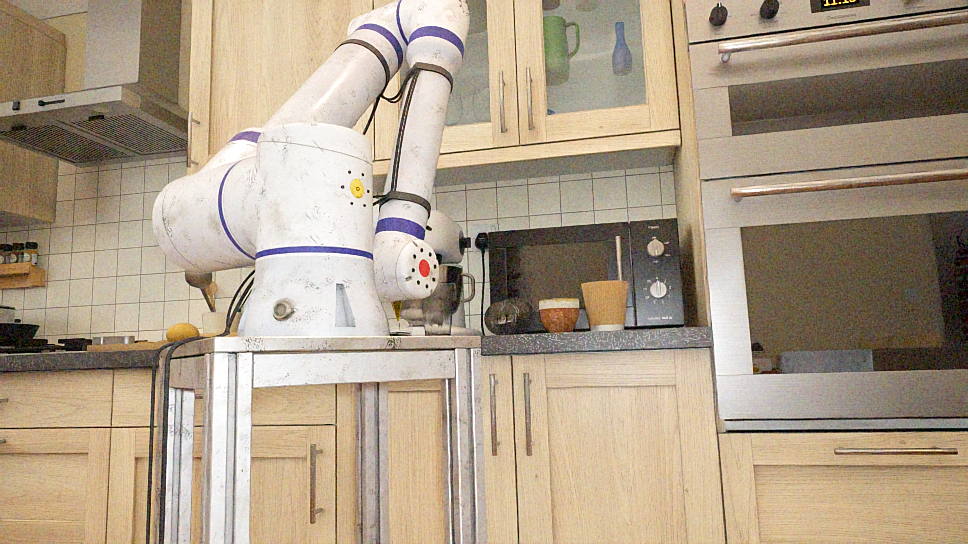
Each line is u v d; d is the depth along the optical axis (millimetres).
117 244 2358
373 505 1022
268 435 1512
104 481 1593
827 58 1317
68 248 2404
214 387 660
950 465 1208
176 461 876
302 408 1501
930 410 1197
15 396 1683
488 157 1747
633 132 1663
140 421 1592
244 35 1974
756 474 1279
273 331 792
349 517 1443
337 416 1480
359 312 827
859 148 1282
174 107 2213
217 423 657
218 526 645
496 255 1625
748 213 1313
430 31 1248
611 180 1986
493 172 1969
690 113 1417
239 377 675
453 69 1274
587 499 1344
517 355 1407
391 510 1432
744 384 1273
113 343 1670
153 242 2324
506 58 1766
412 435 1444
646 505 1317
